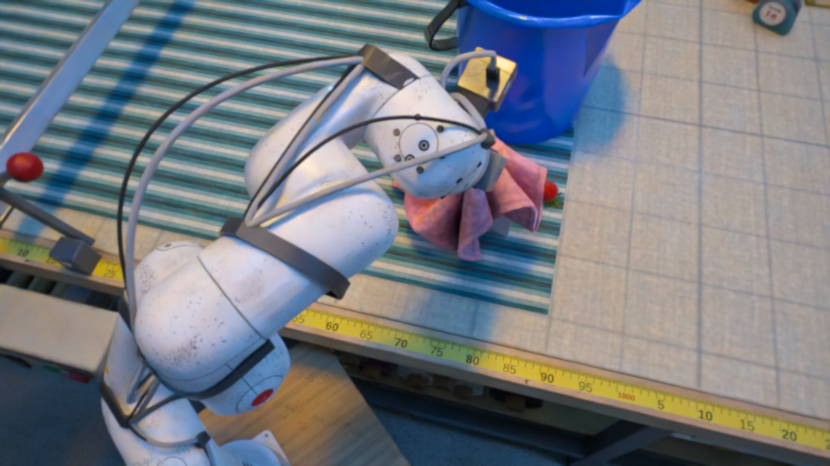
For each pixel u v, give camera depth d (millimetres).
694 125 910
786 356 719
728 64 975
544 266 791
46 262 818
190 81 990
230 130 932
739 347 727
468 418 1346
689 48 997
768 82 952
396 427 1551
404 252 809
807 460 689
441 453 1514
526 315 757
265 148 388
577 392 705
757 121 911
